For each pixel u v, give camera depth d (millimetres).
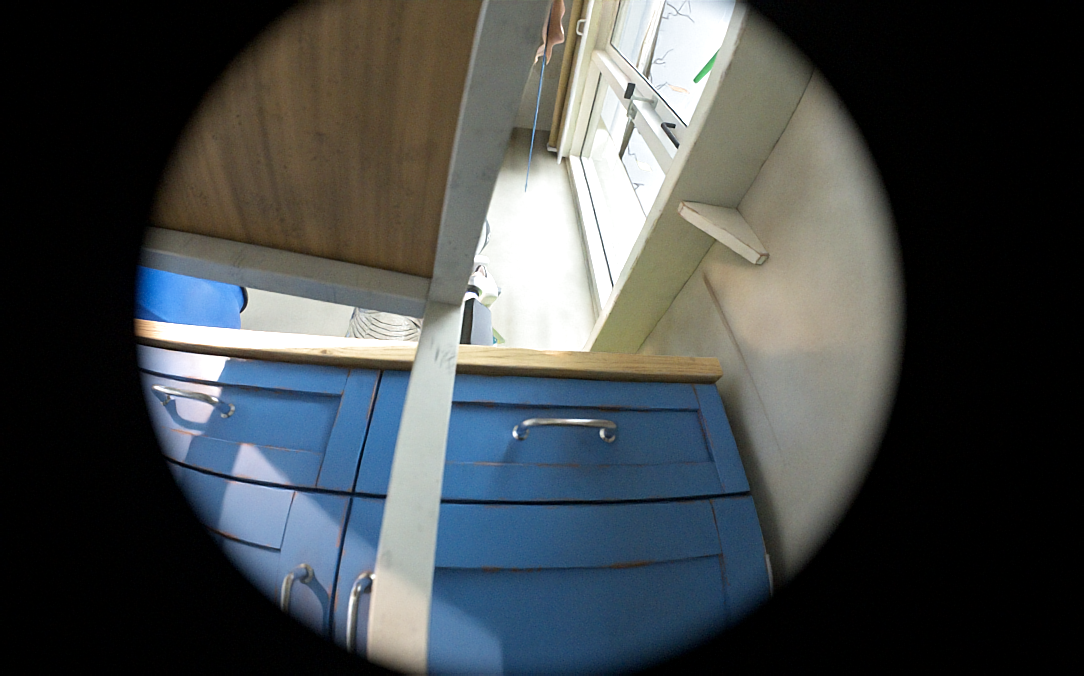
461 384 383
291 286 291
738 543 300
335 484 301
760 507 361
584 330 1038
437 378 265
